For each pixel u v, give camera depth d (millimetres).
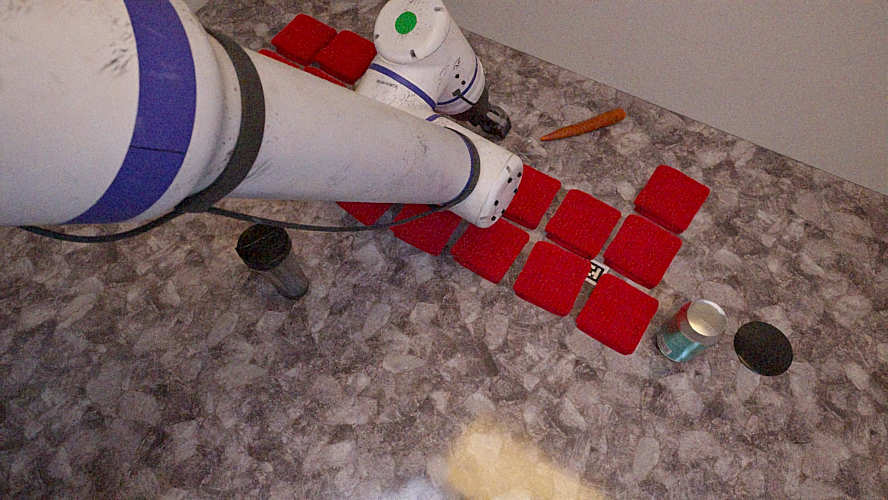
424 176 473
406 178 443
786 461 750
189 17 220
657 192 917
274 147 283
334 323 849
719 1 827
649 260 859
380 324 848
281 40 1094
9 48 151
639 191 957
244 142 258
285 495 736
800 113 906
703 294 865
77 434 776
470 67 720
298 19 1115
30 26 157
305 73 331
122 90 185
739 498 729
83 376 815
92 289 881
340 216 940
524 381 804
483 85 779
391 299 867
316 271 891
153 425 781
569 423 776
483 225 647
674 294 866
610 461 752
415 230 889
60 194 187
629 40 964
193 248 914
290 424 779
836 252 898
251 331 845
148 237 924
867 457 751
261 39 1142
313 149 314
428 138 473
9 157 162
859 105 844
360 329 844
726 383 800
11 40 152
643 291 869
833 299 859
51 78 163
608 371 810
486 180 609
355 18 1169
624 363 815
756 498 729
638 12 911
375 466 752
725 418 777
